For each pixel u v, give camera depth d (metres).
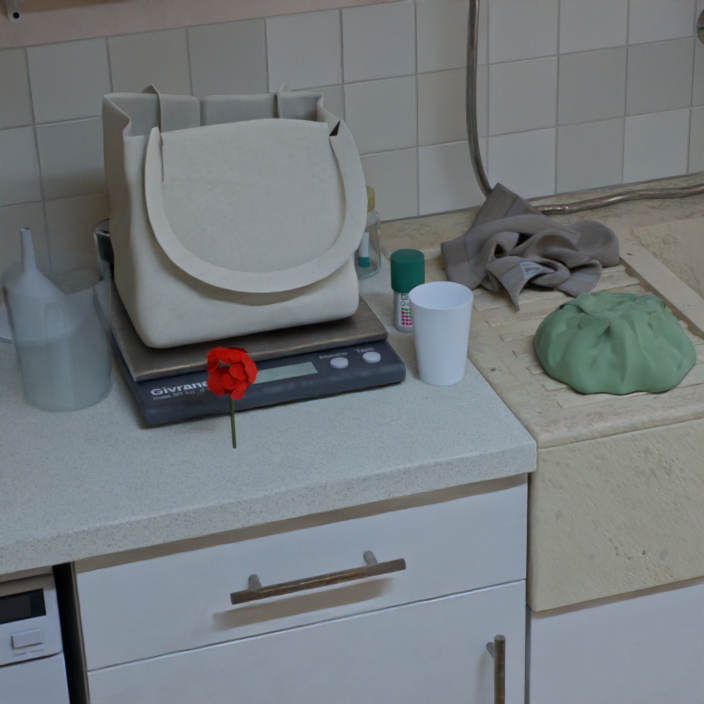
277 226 2.052
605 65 2.485
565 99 2.489
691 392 2.068
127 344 2.091
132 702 1.969
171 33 2.284
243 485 1.894
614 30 2.466
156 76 2.302
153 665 1.956
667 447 2.021
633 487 2.030
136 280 2.033
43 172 2.312
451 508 1.985
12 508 1.870
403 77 2.404
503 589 2.054
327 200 2.064
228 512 1.876
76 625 1.948
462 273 2.336
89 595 1.894
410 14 2.368
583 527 2.034
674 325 2.112
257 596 1.913
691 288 2.510
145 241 2.010
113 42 2.266
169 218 2.010
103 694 1.953
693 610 2.153
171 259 1.997
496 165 2.500
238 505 1.876
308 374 2.042
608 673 2.155
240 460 1.940
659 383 2.055
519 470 1.964
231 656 1.982
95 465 1.940
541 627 2.095
